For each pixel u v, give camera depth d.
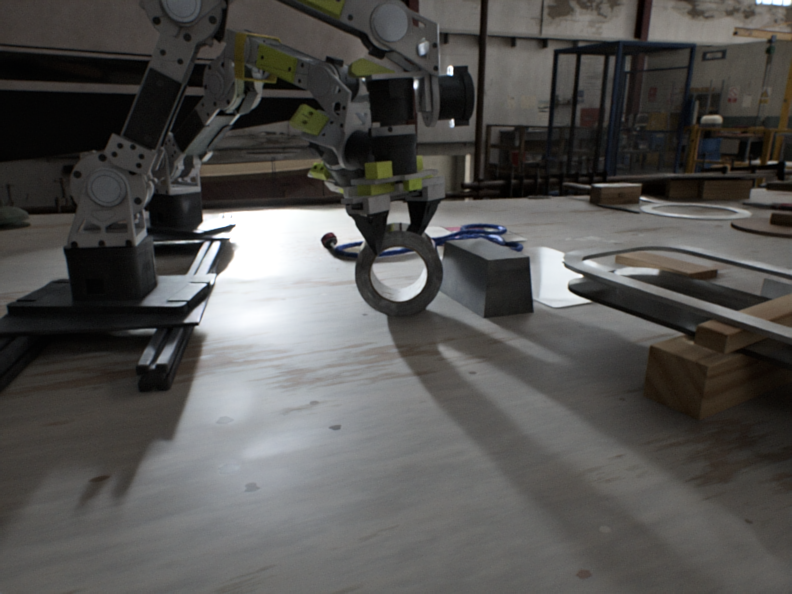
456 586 0.375
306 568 0.388
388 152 0.805
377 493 0.463
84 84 7.167
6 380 0.641
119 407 0.598
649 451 0.523
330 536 0.417
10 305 0.755
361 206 0.781
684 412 0.585
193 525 0.428
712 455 0.518
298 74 0.991
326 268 1.130
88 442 0.536
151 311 0.755
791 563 0.401
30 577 0.383
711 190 2.017
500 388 0.639
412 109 0.807
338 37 8.683
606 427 0.562
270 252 1.258
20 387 0.642
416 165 0.828
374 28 0.748
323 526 0.427
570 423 0.568
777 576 0.389
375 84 0.785
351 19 0.748
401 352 0.734
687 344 0.606
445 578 0.381
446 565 0.391
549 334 0.795
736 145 9.294
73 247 0.756
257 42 1.023
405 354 0.728
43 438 0.543
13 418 0.578
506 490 0.468
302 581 0.378
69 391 0.633
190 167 1.251
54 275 1.076
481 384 0.648
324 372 0.678
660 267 1.083
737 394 0.600
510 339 0.777
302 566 0.390
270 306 0.908
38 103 7.042
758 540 0.420
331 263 1.167
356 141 0.967
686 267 1.072
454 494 0.462
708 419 0.578
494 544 0.410
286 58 0.990
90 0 6.685
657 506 0.452
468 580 0.379
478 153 4.085
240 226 1.542
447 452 0.519
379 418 0.576
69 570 0.388
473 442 0.535
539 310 0.892
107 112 7.555
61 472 0.492
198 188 1.291
